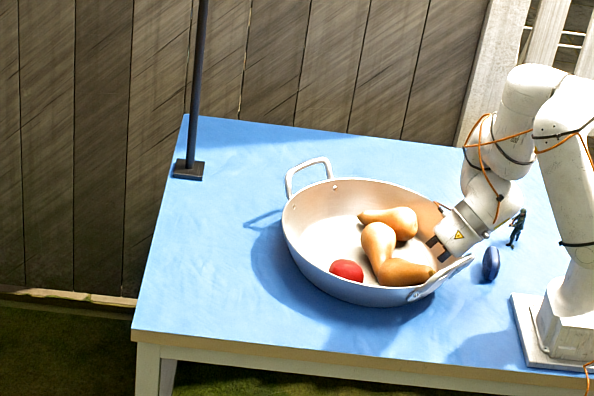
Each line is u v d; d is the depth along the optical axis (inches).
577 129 54.27
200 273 66.81
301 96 90.16
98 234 99.18
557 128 54.66
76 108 90.97
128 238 99.44
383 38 86.80
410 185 80.16
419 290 63.72
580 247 56.63
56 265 101.49
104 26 86.27
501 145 61.38
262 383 98.76
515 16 84.41
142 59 88.10
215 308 63.92
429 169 82.77
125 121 91.74
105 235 99.25
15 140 92.95
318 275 64.78
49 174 95.12
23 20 85.93
